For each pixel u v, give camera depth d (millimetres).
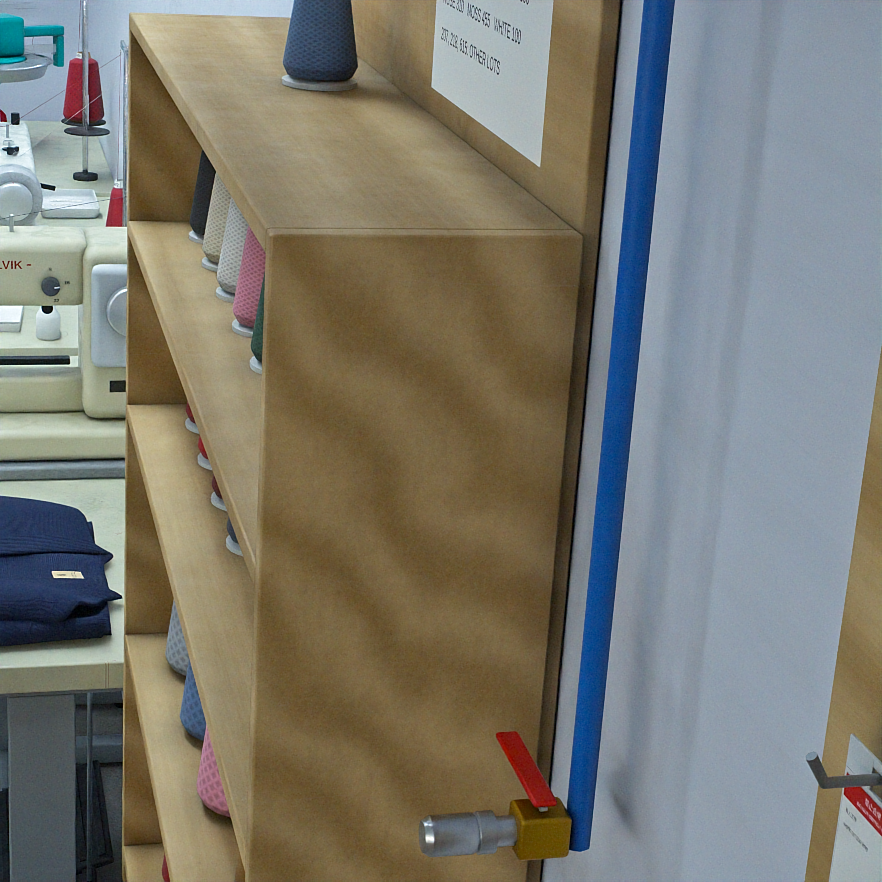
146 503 2107
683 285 1019
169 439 1967
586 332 1163
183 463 1904
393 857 1248
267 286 1102
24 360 2824
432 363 1138
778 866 915
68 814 2376
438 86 1467
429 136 1402
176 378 2067
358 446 1145
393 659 1199
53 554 2453
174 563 1671
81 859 2958
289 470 1140
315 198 1183
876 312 805
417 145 1366
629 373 988
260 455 1142
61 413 2841
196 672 1485
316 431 1135
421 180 1253
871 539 779
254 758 1200
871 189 807
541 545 1196
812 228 864
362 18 1738
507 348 1146
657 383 1060
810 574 873
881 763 739
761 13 913
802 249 874
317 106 1491
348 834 1234
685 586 1025
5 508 2484
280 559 1158
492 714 1229
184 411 2053
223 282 1727
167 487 1840
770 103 905
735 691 962
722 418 971
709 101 979
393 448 1151
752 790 943
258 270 1613
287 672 1185
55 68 5856
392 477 1157
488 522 1182
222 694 1445
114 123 4668
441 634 1201
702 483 999
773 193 904
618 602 1131
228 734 1387
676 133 1024
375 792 1228
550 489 1184
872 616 779
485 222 1150
